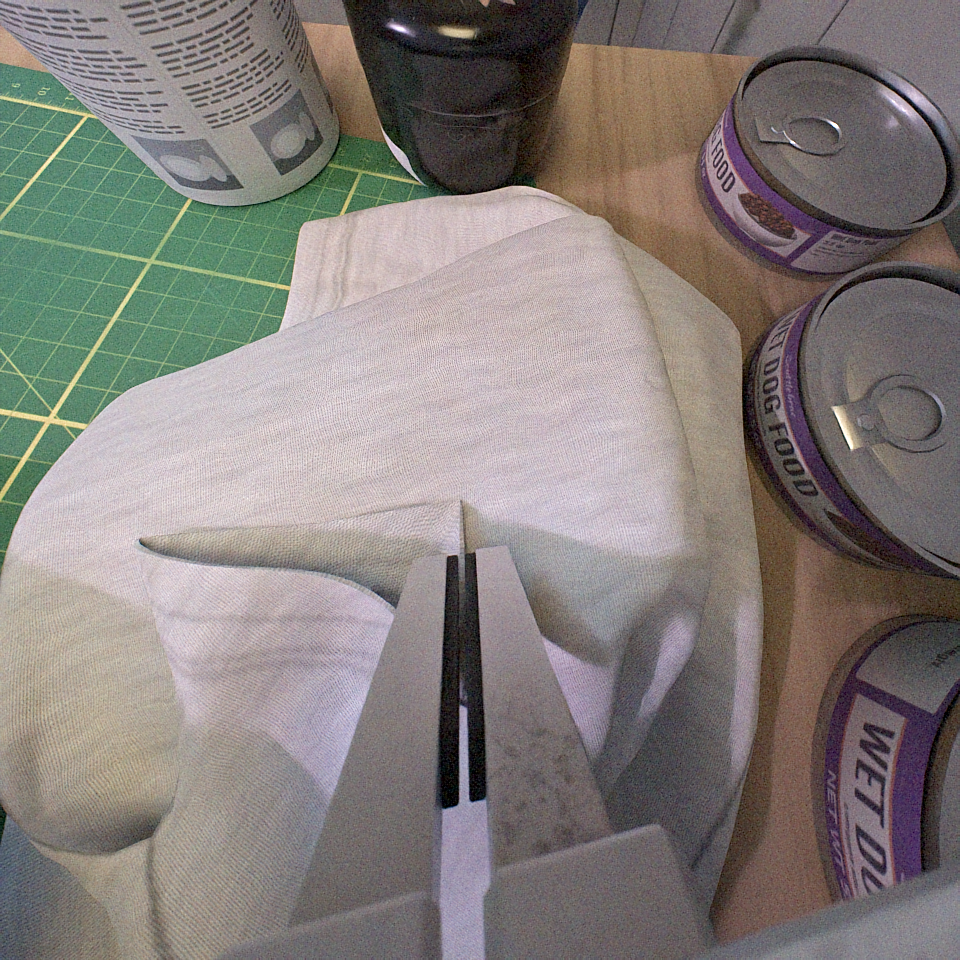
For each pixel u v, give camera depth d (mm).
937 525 117
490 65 123
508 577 79
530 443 104
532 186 187
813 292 185
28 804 79
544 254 132
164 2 106
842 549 138
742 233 182
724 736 111
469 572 82
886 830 98
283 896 81
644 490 94
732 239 188
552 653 84
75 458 109
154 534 95
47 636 90
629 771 112
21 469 126
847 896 106
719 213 187
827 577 141
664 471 97
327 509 98
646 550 87
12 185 161
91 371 139
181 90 123
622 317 118
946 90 250
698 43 581
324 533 95
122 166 169
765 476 149
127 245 157
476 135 144
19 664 88
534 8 125
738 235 184
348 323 129
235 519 95
